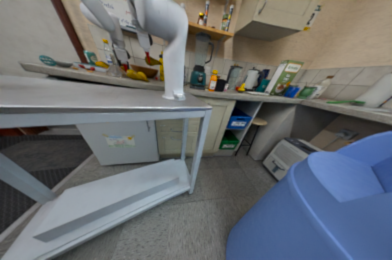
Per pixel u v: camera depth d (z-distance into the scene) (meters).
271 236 0.350
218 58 1.151
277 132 1.161
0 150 1.118
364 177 0.285
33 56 1.054
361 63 1.055
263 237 0.382
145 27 0.330
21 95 0.278
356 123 1.054
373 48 1.010
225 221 0.787
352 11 1.138
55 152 1.140
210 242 0.690
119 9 0.879
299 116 1.068
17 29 0.962
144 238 0.670
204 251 0.657
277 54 1.246
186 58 1.103
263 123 1.138
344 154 0.364
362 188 0.253
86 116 0.283
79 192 0.640
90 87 0.434
